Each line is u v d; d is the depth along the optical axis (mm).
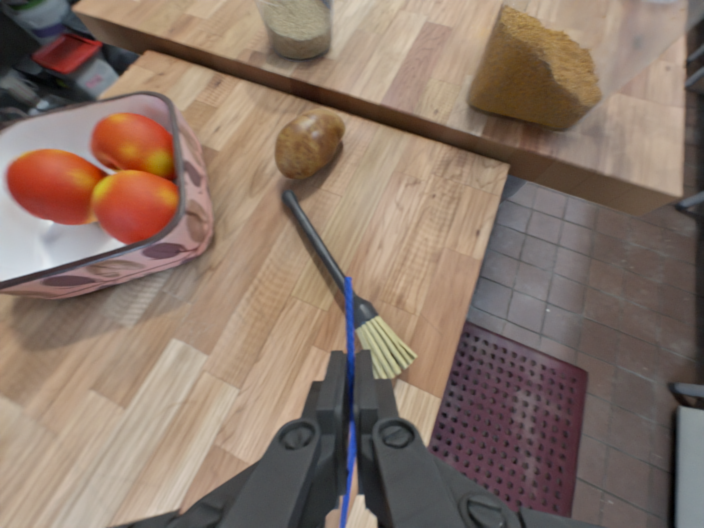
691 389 943
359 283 263
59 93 1273
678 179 276
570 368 1039
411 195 297
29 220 263
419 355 239
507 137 298
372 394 74
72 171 232
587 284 1162
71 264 203
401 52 350
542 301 1141
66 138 281
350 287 107
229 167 315
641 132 298
